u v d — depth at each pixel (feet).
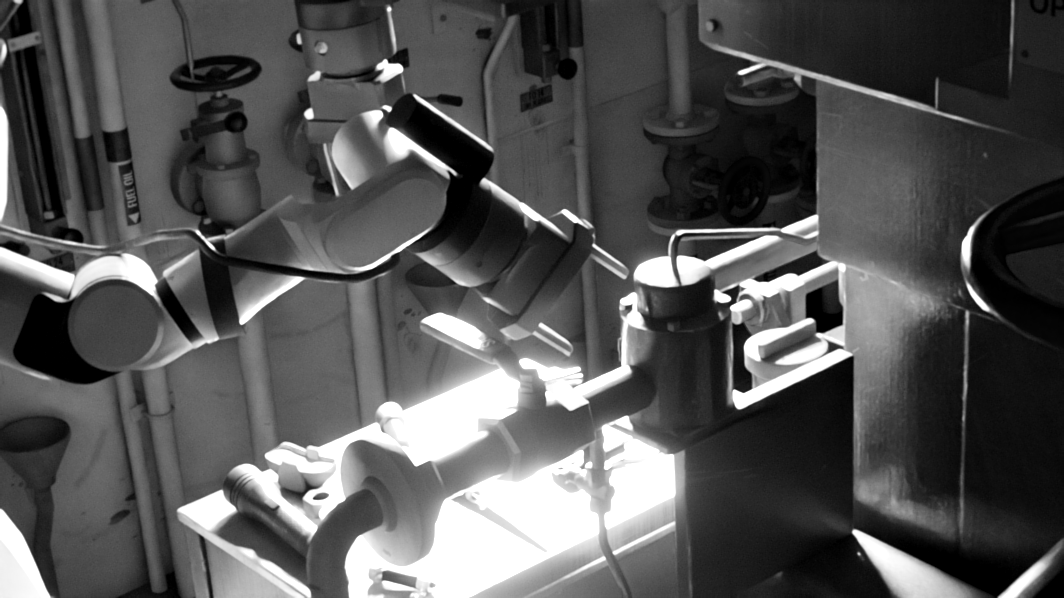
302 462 7.367
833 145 6.543
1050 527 6.578
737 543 6.724
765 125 13.683
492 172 12.833
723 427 6.504
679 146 13.163
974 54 5.334
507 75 12.784
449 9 12.352
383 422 7.573
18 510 11.606
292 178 12.042
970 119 3.276
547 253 6.360
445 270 6.258
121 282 5.855
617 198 13.682
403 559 5.954
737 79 7.137
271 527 7.025
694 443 6.445
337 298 12.520
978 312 6.319
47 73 10.820
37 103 10.755
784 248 7.102
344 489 6.077
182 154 11.313
